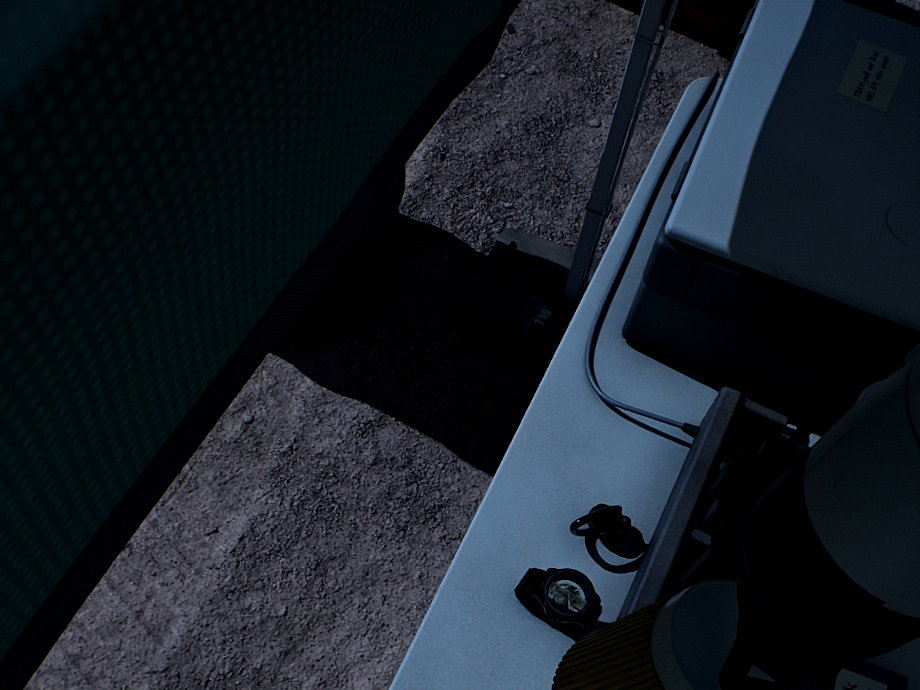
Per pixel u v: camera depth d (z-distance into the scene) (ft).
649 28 4.007
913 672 2.413
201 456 5.181
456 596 2.366
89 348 0.837
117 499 1.094
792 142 2.544
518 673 2.293
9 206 0.670
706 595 1.379
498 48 6.987
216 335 1.131
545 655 2.321
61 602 1.076
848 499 0.868
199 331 1.075
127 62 0.727
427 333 5.737
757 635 1.129
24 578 0.963
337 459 5.271
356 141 1.260
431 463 5.327
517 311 5.638
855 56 2.743
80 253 0.763
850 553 0.887
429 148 6.449
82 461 0.954
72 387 0.842
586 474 2.571
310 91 1.017
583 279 5.799
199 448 5.203
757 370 2.663
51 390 0.809
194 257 0.953
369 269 5.394
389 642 4.822
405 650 4.812
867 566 0.879
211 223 0.950
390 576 4.987
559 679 1.607
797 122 2.583
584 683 1.510
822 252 2.370
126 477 1.087
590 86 6.925
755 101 2.603
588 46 7.128
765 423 2.526
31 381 0.773
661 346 2.732
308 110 1.038
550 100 6.808
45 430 0.835
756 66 2.672
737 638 1.172
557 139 6.633
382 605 4.908
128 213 0.801
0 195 0.658
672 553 2.260
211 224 0.952
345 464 5.262
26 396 0.776
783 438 2.116
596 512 2.343
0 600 0.935
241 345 1.229
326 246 1.347
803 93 2.642
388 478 5.253
